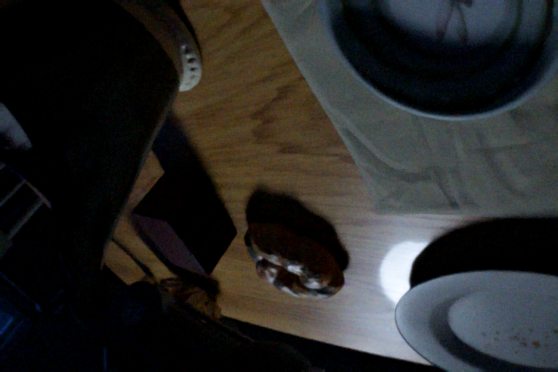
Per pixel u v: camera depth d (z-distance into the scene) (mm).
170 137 323
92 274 126
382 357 1551
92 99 181
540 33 127
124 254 656
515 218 210
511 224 215
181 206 325
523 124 170
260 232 325
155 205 335
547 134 166
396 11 155
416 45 161
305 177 276
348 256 322
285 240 314
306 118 237
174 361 94
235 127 274
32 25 175
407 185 234
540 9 123
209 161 320
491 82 150
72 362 2535
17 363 2246
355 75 170
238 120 267
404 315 312
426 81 166
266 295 469
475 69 154
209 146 305
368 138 223
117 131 189
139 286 110
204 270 352
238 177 316
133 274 727
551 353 277
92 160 176
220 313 559
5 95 154
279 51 211
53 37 178
